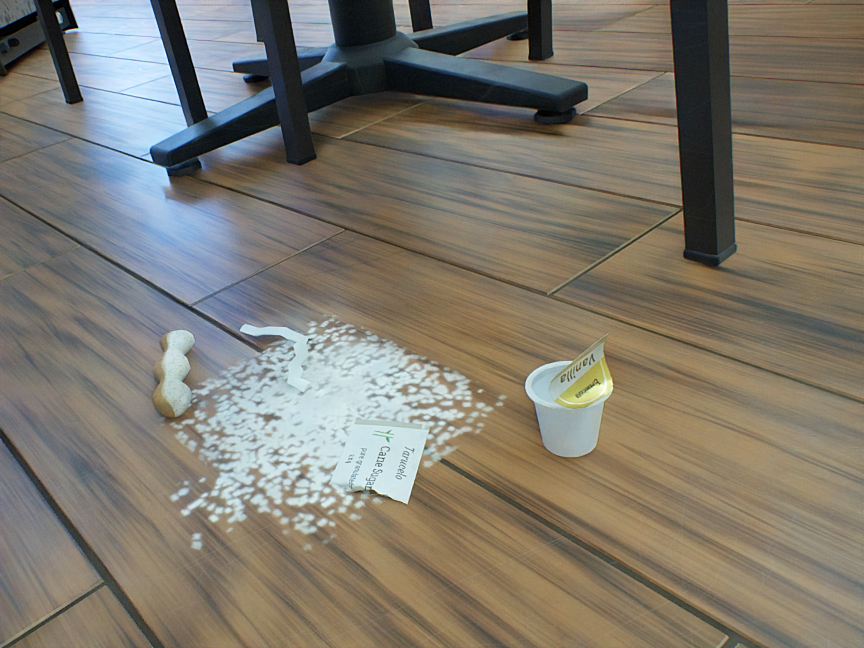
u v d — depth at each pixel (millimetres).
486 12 1293
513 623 284
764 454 333
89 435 436
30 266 676
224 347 494
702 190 456
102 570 346
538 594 293
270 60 731
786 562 286
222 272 592
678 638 267
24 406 476
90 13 2427
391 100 928
